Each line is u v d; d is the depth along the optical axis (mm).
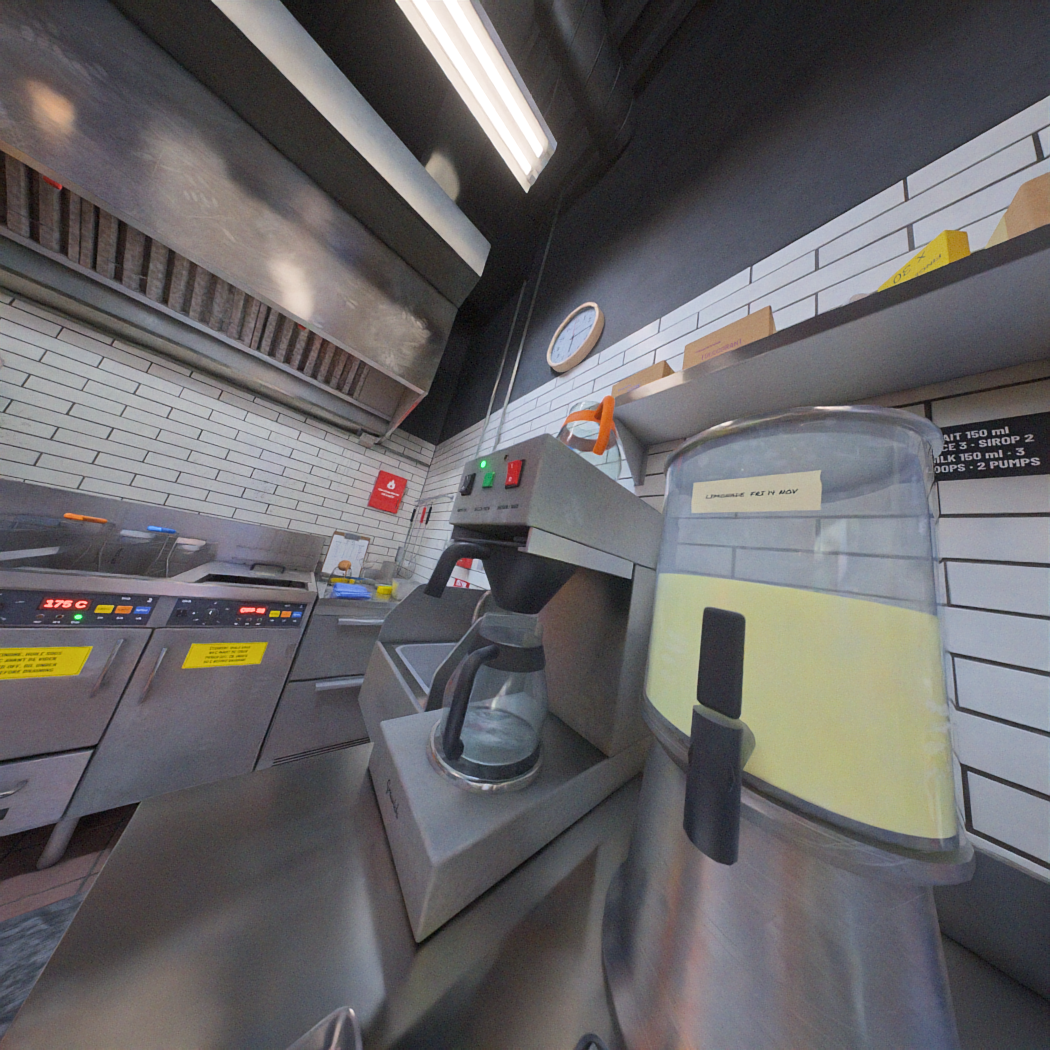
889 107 575
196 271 1223
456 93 1024
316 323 1010
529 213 2023
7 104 623
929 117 521
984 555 348
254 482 1608
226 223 846
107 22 696
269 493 1654
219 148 825
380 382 1746
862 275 526
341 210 1035
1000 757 306
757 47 916
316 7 1077
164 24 712
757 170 772
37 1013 149
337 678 1246
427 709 512
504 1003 185
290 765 330
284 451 1698
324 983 178
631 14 1249
